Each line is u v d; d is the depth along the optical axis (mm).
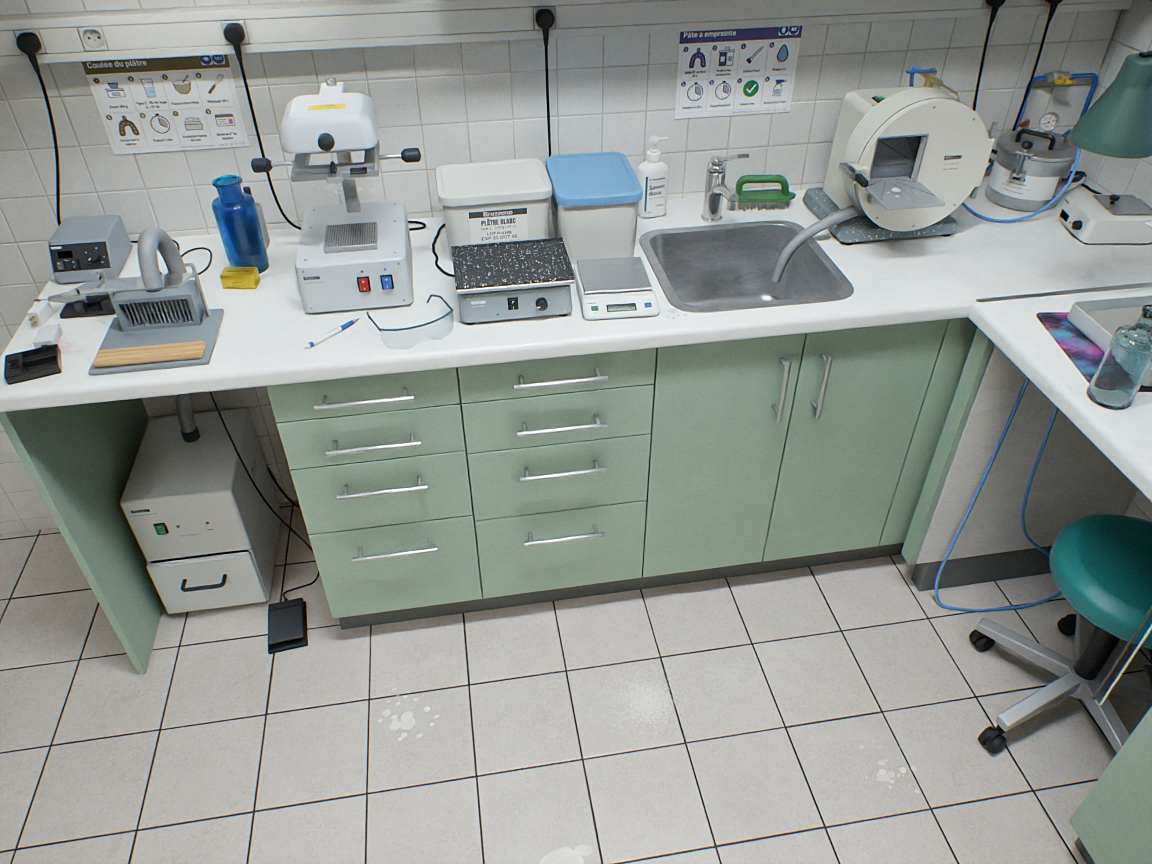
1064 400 1581
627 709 2088
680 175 2203
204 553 2195
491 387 1794
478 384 1784
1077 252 2004
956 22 2075
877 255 1996
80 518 1905
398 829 1861
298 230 2108
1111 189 2220
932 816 1879
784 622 2291
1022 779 1945
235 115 1931
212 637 2260
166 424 2286
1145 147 1522
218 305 1831
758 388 1918
